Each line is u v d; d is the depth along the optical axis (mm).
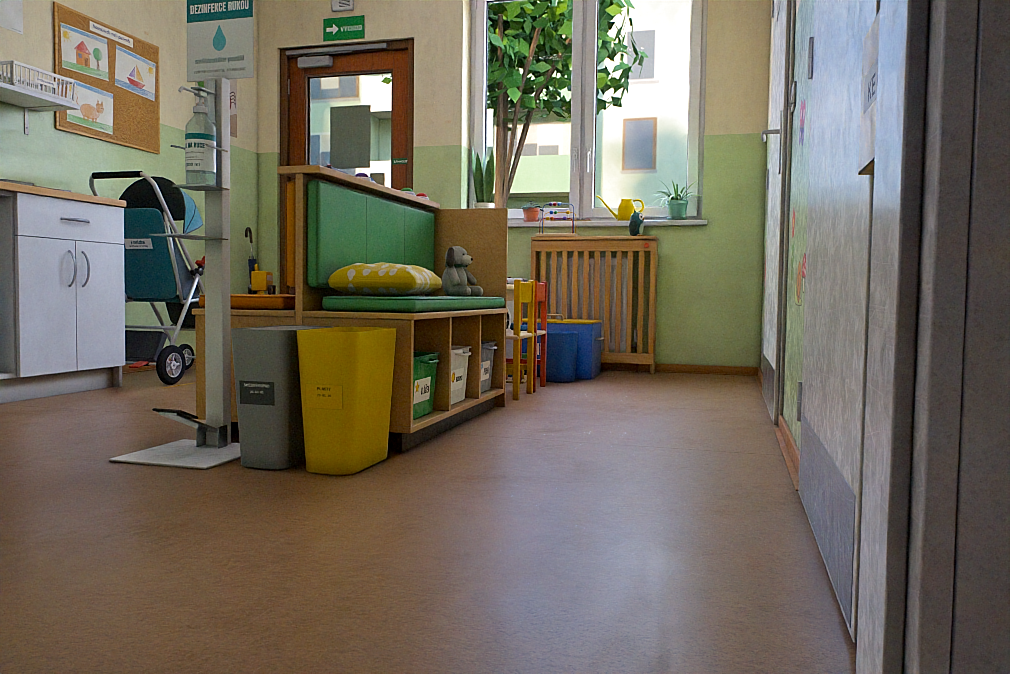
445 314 2454
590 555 1394
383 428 2134
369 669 963
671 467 2115
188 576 1266
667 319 4725
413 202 3000
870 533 543
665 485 1914
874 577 525
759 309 4580
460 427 2695
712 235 4633
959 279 395
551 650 1021
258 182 5434
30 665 961
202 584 1232
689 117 4772
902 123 425
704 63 4756
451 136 5042
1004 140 387
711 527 1572
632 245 4574
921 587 406
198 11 2269
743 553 1416
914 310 426
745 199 4574
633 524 1586
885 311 513
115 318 3598
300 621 1100
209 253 2257
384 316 2233
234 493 1784
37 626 1072
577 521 1601
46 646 1013
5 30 3521
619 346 4622
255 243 5428
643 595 1212
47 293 3234
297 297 2310
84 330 3426
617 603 1179
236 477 1935
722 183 4605
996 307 391
